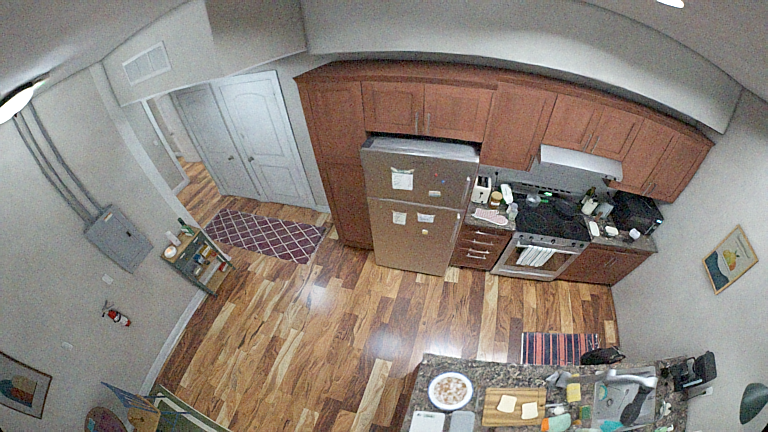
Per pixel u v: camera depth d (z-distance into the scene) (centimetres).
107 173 132.1
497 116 163.6
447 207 187.9
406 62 165.3
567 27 96.3
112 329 133.7
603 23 83.8
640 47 82.4
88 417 63.6
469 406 105.9
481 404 105.8
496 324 223.6
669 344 110.5
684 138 109.7
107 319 130.7
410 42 134.5
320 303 252.0
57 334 76.5
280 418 159.4
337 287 266.4
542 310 227.9
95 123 110.2
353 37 139.2
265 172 326.1
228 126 273.3
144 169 167.2
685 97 86.3
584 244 190.5
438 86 133.6
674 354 99.0
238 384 180.7
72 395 64.1
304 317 239.7
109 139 126.8
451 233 207.6
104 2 23.1
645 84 98.2
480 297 248.2
